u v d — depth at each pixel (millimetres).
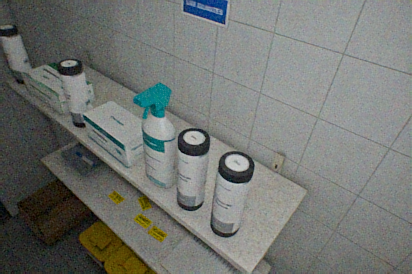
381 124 554
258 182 745
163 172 671
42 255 1885
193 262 996
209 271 975
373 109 551
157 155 640
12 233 1995
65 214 1909
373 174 613
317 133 655
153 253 1019
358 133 593
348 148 623
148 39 888
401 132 538
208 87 816
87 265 1849
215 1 664
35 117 1877
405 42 469
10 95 1692
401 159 561
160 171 671
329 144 649
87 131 836
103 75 1145
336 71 563
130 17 895
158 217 1135
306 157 707
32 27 1425
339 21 518
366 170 620
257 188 729
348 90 565
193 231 638
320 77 589
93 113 800
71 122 901
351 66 541
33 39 1489
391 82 510
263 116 735
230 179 498
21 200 1923
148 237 1066
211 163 791
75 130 871
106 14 970
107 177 1282
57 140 2084
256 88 708
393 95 517
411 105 506
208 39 734
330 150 654
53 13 1213
